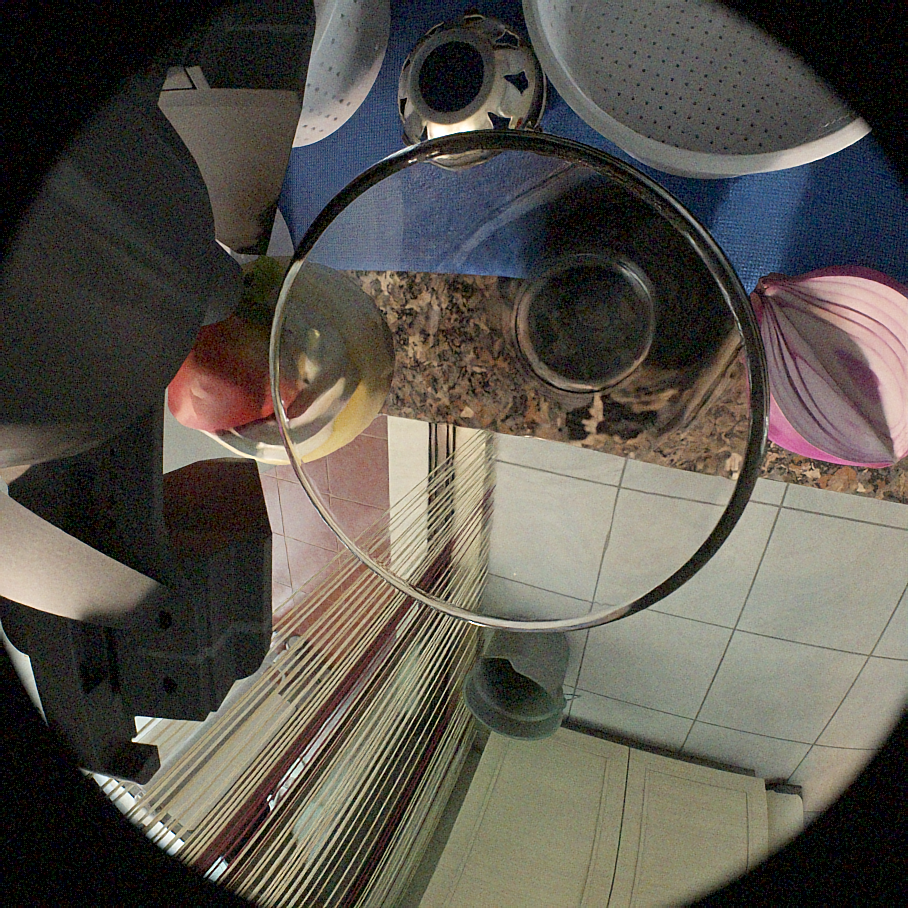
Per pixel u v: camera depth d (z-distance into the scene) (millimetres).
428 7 179
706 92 153
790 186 157
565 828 1109
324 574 1700
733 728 1287
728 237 172
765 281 144
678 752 1393
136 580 54
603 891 941
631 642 1314
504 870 1001
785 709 1202
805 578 1067
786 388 140
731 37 141
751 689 1222
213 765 1326
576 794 1203
